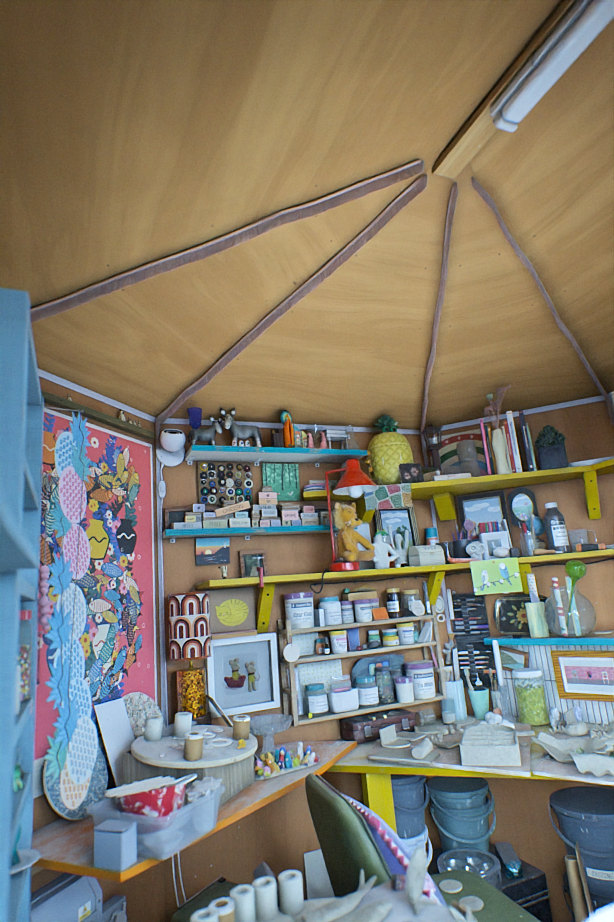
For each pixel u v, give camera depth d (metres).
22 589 0.976
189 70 0.920
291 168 1.261
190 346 1.802
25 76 0.828
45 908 1.299
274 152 1.188
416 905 1.061
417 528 2.436
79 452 1.494
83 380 1.772
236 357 1.937
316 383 2.153
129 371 1.812
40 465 1.383
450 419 2.529
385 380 2.223
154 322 1.634
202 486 2.138
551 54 1.099
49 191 1.063
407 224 1.592
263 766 1.678
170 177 1.146
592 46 1.149
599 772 1.461
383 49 1.026
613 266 1.681
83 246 1.258
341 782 2.074
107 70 0.866
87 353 1.658
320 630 2.069
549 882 2.102
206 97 0.985
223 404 2.154
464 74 1.170
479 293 1.852
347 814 1.254
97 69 0.859
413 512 2.457
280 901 1.122
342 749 1.886
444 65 1.123
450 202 1.541
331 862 1.394
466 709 2.260
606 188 1.444
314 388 2.178
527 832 2.159
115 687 1.718
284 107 1.075
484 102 1.267
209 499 2.136
